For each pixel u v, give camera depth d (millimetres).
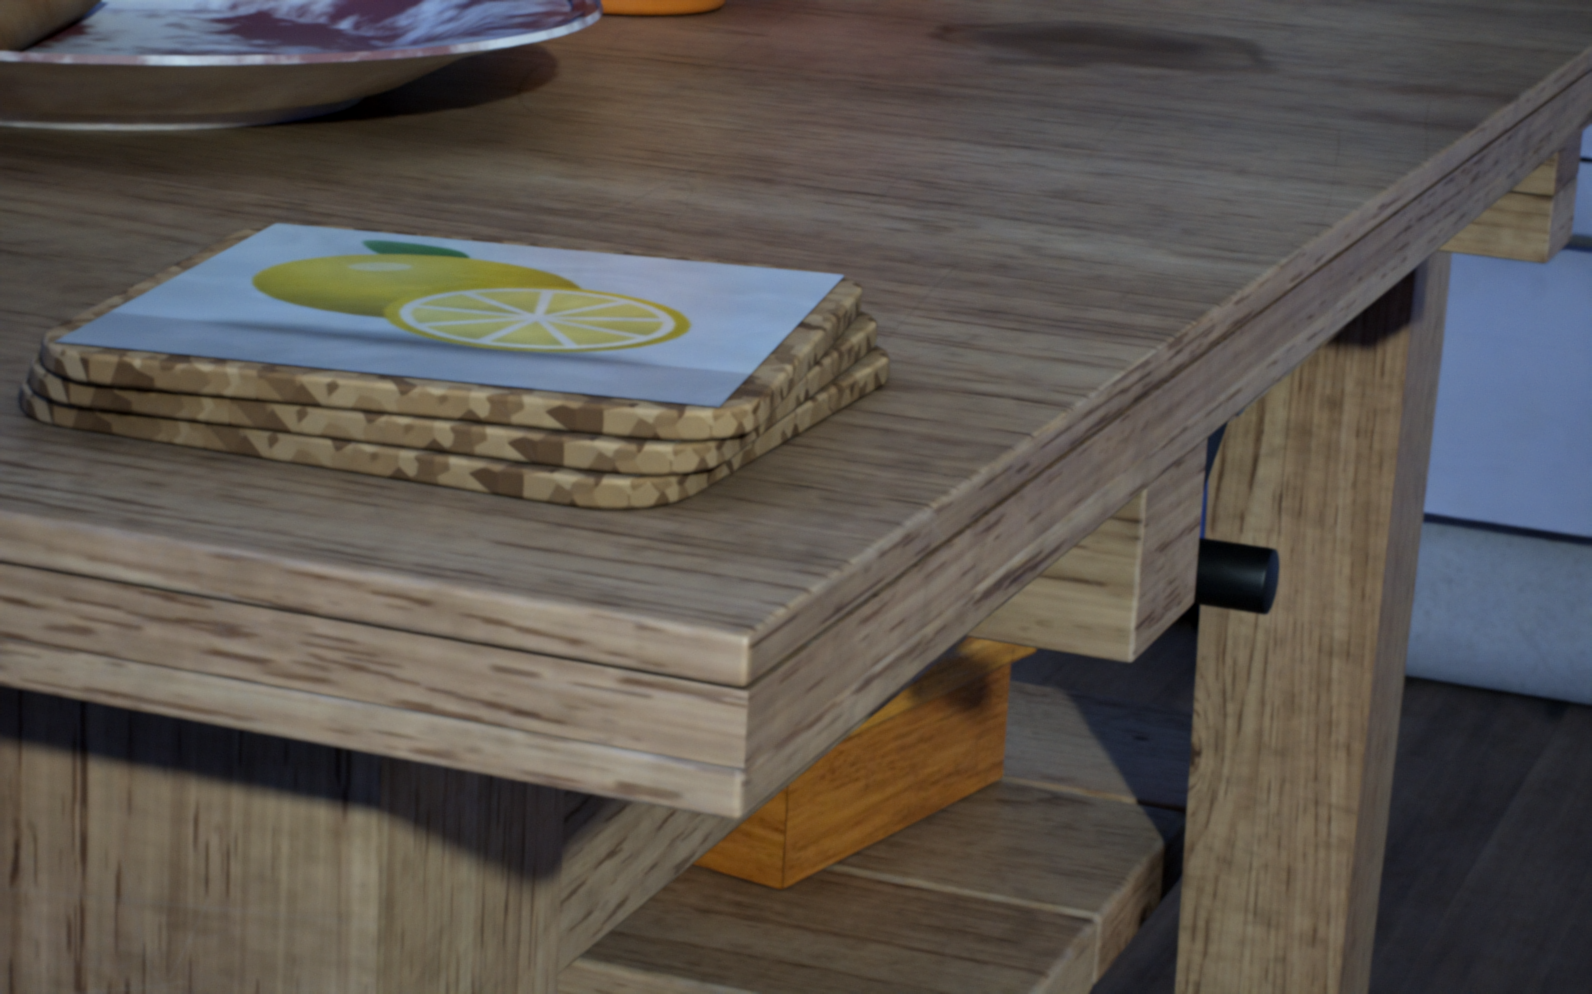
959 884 1170
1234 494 1157
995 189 679
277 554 422
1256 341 614
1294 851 1179
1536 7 998
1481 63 883
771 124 738
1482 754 2748
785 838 1151
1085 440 523
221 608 425
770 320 501
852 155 707
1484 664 2901
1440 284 1163
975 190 677
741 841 1160
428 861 499
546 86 770
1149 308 582
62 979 507
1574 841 2573
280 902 491
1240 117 780
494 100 749
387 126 711
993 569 486
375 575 417
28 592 435
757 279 528
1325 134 764
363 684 421
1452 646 2907
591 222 627
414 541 430
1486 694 2893
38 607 435
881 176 686
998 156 715
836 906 1146
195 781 492
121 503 439
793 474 470
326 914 489
